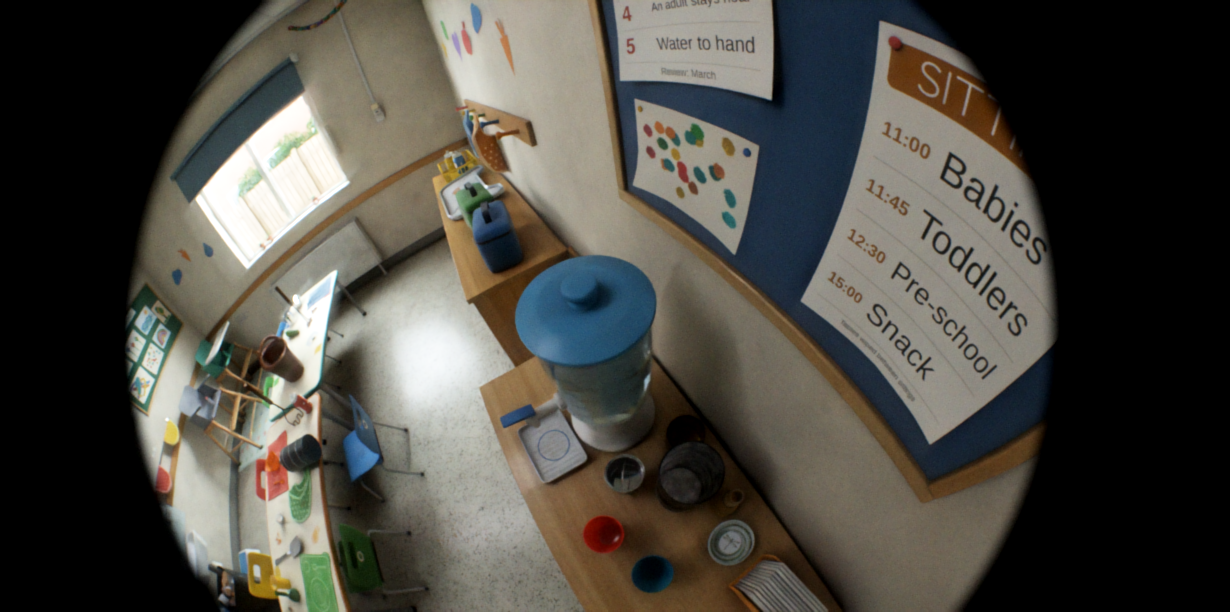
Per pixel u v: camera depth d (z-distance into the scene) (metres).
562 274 0.439
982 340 0.092
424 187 2.351
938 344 0.131
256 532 1.120
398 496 1.353
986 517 0.080
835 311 0.225
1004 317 0.071
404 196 2.301
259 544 1.060
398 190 2.233
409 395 1.741
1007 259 0.060
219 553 0.739
